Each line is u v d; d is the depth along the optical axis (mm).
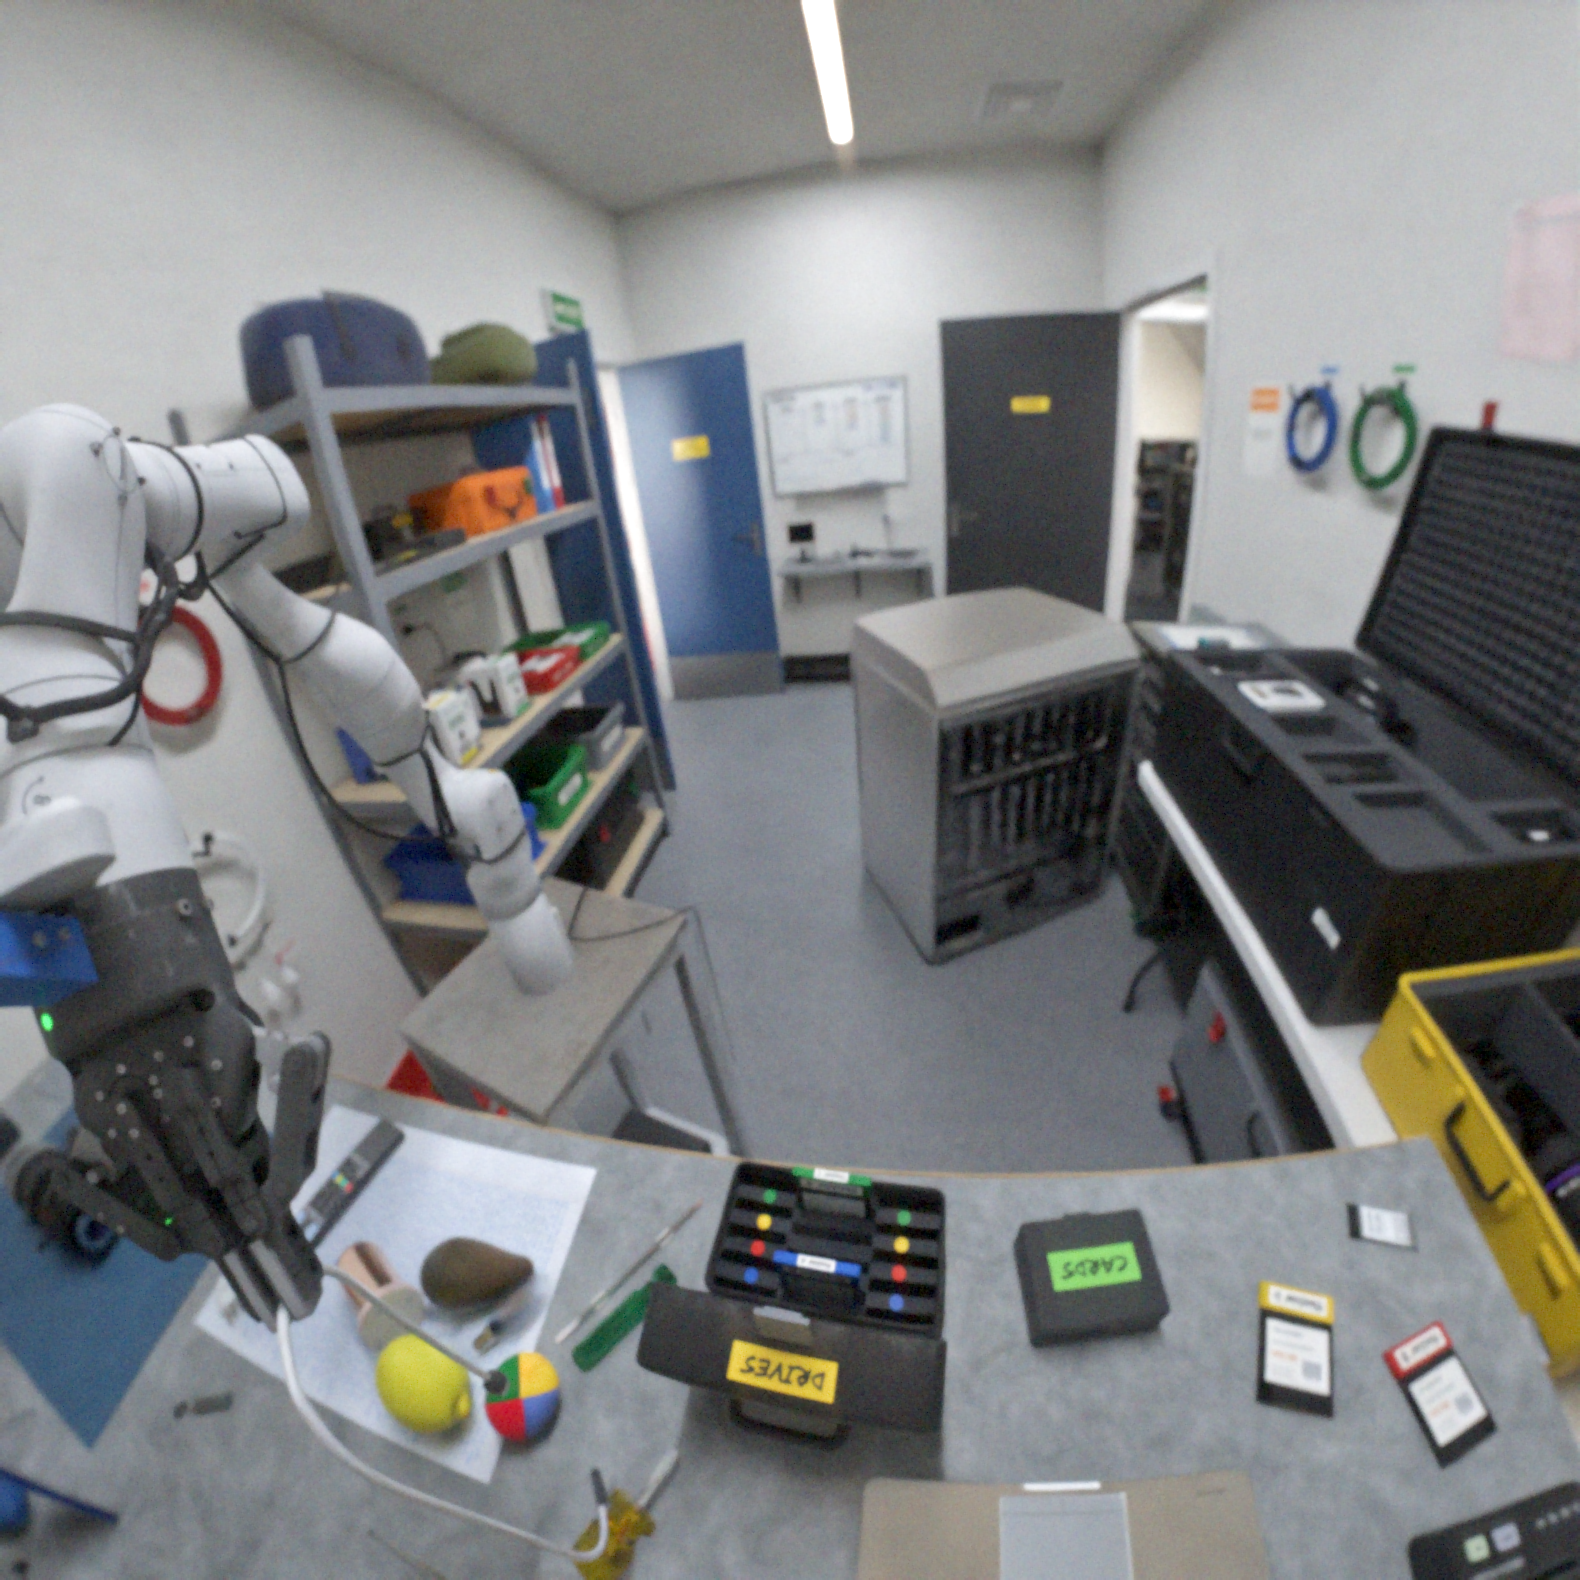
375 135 1381
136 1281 437
